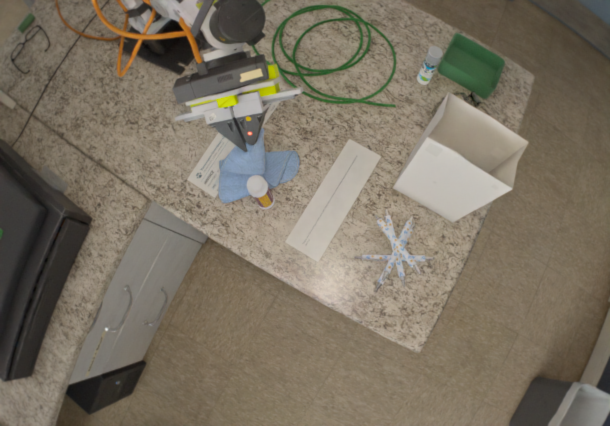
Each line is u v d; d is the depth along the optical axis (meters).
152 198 0.687
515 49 1.598
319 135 0.705
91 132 0.712
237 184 0.678
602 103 1.557
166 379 1.337
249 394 1.332
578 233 1.436
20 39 0.776
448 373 1.343
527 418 1.173
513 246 1.428
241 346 1.365
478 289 1.400
